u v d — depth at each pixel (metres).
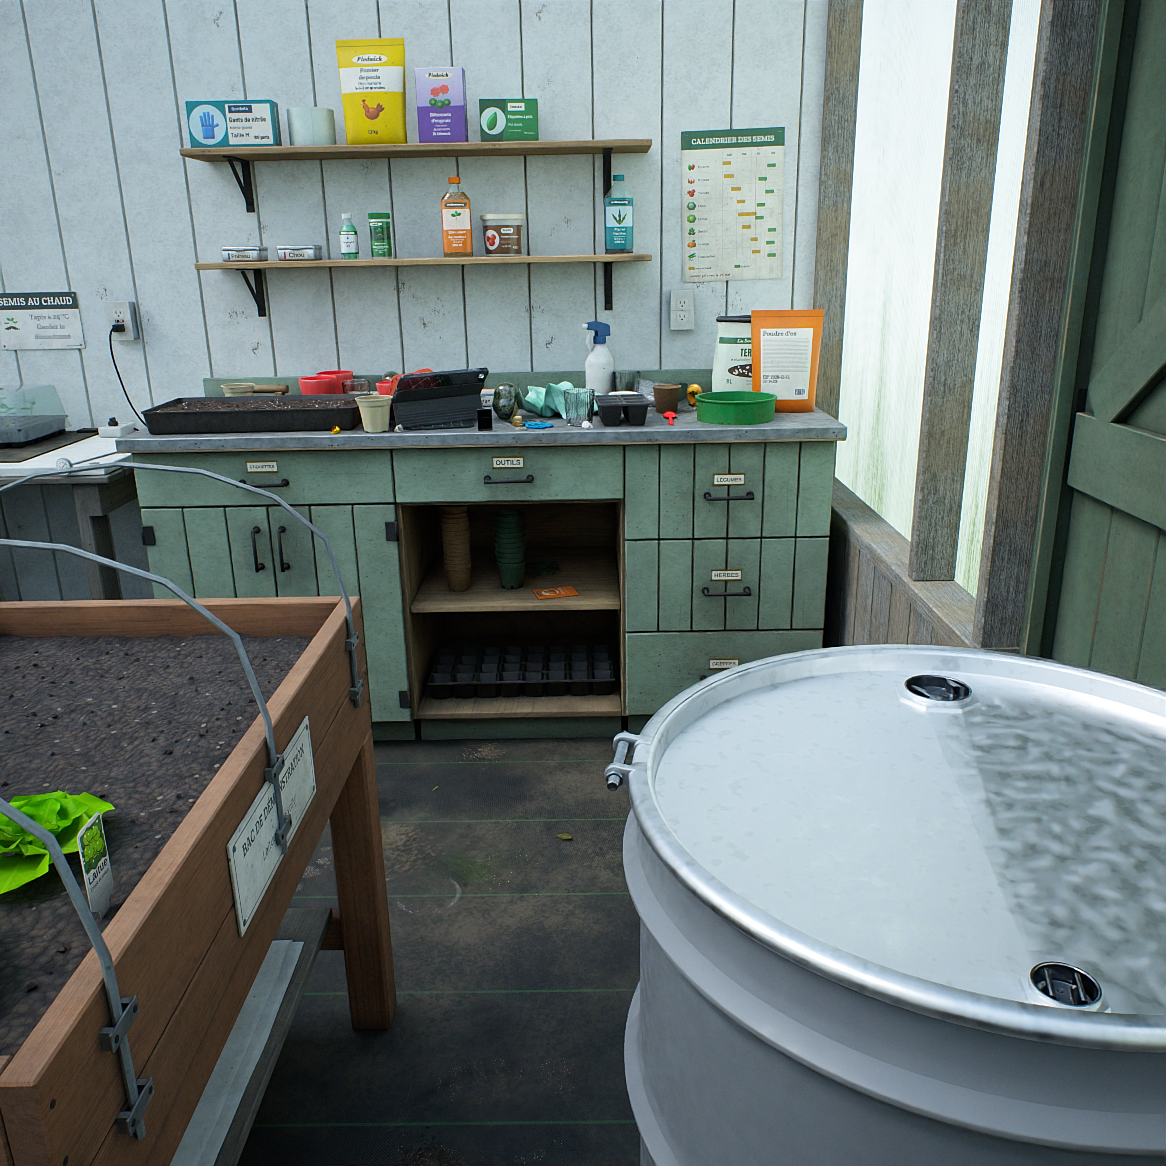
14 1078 0.661
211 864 0.965
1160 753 0.968
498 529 2.780
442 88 2.708
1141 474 1.421
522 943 2.005
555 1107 1.616
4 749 1.218
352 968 1.744
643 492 2.569
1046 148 1.521
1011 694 1.103
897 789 0.913
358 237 2.984
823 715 1.062
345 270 3.013
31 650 1.549
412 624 2.748
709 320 3.053
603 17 2.802
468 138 2.899
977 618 1.777
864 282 2.787
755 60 2.833
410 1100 1.635
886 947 0.705
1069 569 1.680
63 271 3.019
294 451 2.541
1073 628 1.670
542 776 2.652
